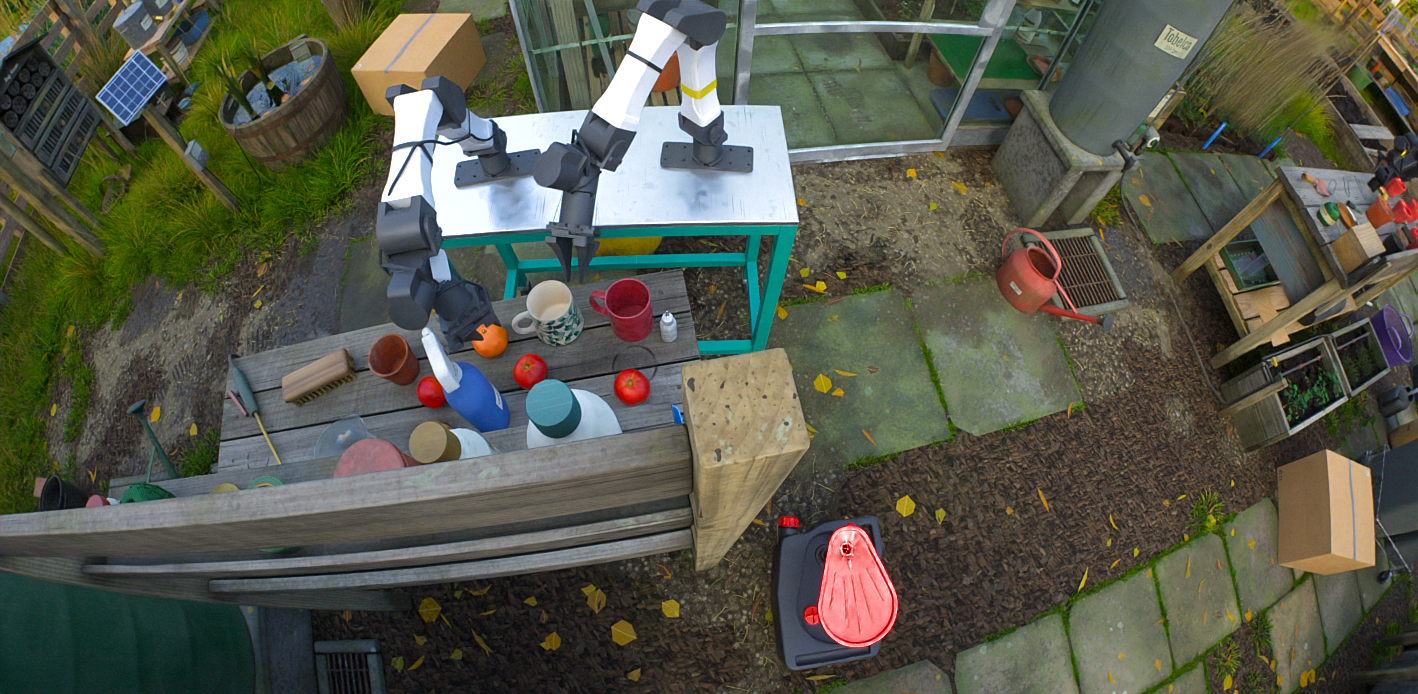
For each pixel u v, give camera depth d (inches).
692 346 41.45
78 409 67.91
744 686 59.03
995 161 89.84
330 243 82.69
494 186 45.22
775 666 60.03
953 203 87.31
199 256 82.24
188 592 27.15
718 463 10.29
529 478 12.00
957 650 60.36
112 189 87.91
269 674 46.63
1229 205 92.85
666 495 16.01
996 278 81.30
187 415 69.70
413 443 17.28
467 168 45.60
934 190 88.26
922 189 88.23
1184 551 63.91
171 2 95.43
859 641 47.55
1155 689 56.03
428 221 26.91
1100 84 60.88
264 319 76.85
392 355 39.62
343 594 47.44
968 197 88.02
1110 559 64.20
